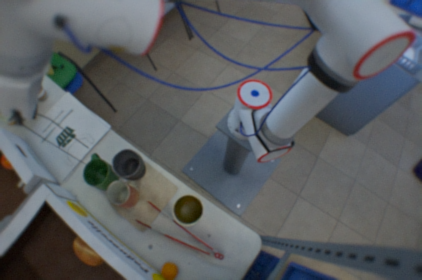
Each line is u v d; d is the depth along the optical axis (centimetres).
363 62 29.5
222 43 192.5
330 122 156.0
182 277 56.4
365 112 126.5
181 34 197.7
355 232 127.1
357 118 135.0
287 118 51.9
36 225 58.0
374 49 26.8
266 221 131.8
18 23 15.8
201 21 205.8
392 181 140.8
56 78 111.5
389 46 27.0
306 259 48.1
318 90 41.3
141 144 152.2
